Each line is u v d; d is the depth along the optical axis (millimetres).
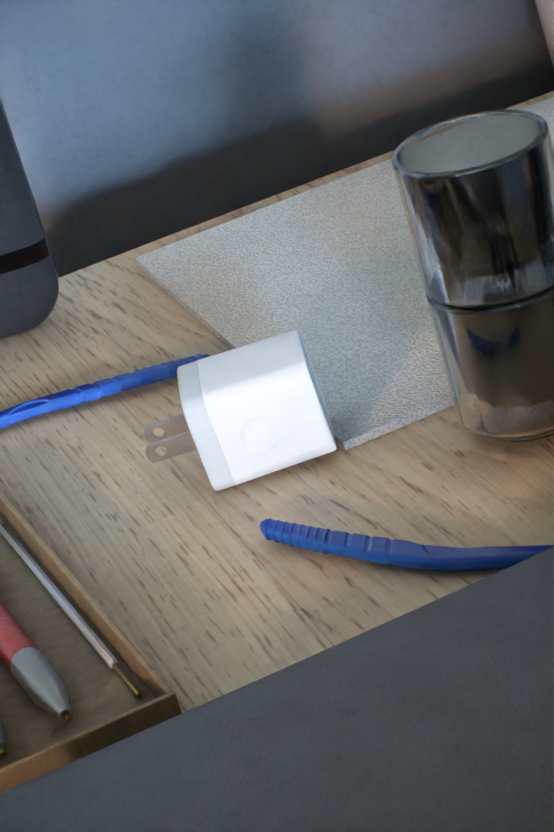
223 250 929
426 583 681
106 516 766
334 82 1177
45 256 899
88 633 695
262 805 556
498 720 562
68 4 1118
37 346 901
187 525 747
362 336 829
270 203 969
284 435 749
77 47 1127
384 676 591
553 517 695
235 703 597
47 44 1121
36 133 1134
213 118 1162
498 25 1196
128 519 760
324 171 1192
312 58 1169
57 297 910
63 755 633
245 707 594
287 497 747
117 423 824
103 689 670
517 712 563
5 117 874
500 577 618
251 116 1169
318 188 962
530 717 560
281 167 1183
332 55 1172
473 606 609
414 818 537
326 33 1167
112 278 941
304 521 730
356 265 884
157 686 649
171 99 1152
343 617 676
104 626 688
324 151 1188
